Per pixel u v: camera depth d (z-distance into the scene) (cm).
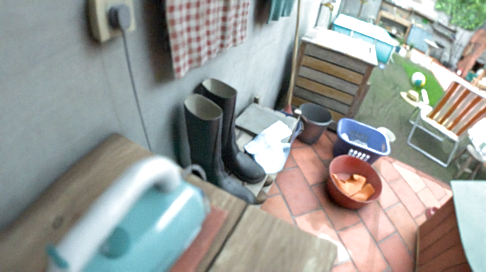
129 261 21.4
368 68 148.1
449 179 164.3
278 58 157.5
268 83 159.1
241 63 101.5
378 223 129.2
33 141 30.0
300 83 183.3
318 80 173.9
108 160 41.8
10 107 23.7
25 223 27.6
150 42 48.4
